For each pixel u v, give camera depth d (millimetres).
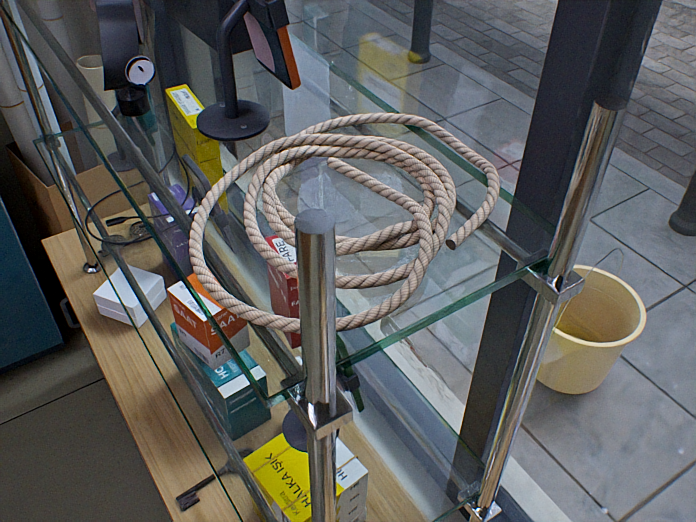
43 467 1622
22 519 1524
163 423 1175
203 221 488
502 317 767
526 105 2946
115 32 670
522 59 3284
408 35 3475
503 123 2830
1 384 1804
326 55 3294
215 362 821
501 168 2587
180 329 842
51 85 1731
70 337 1930
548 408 1764
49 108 1468
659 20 3653
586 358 1642
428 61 3249
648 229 2316
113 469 1620
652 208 2405
